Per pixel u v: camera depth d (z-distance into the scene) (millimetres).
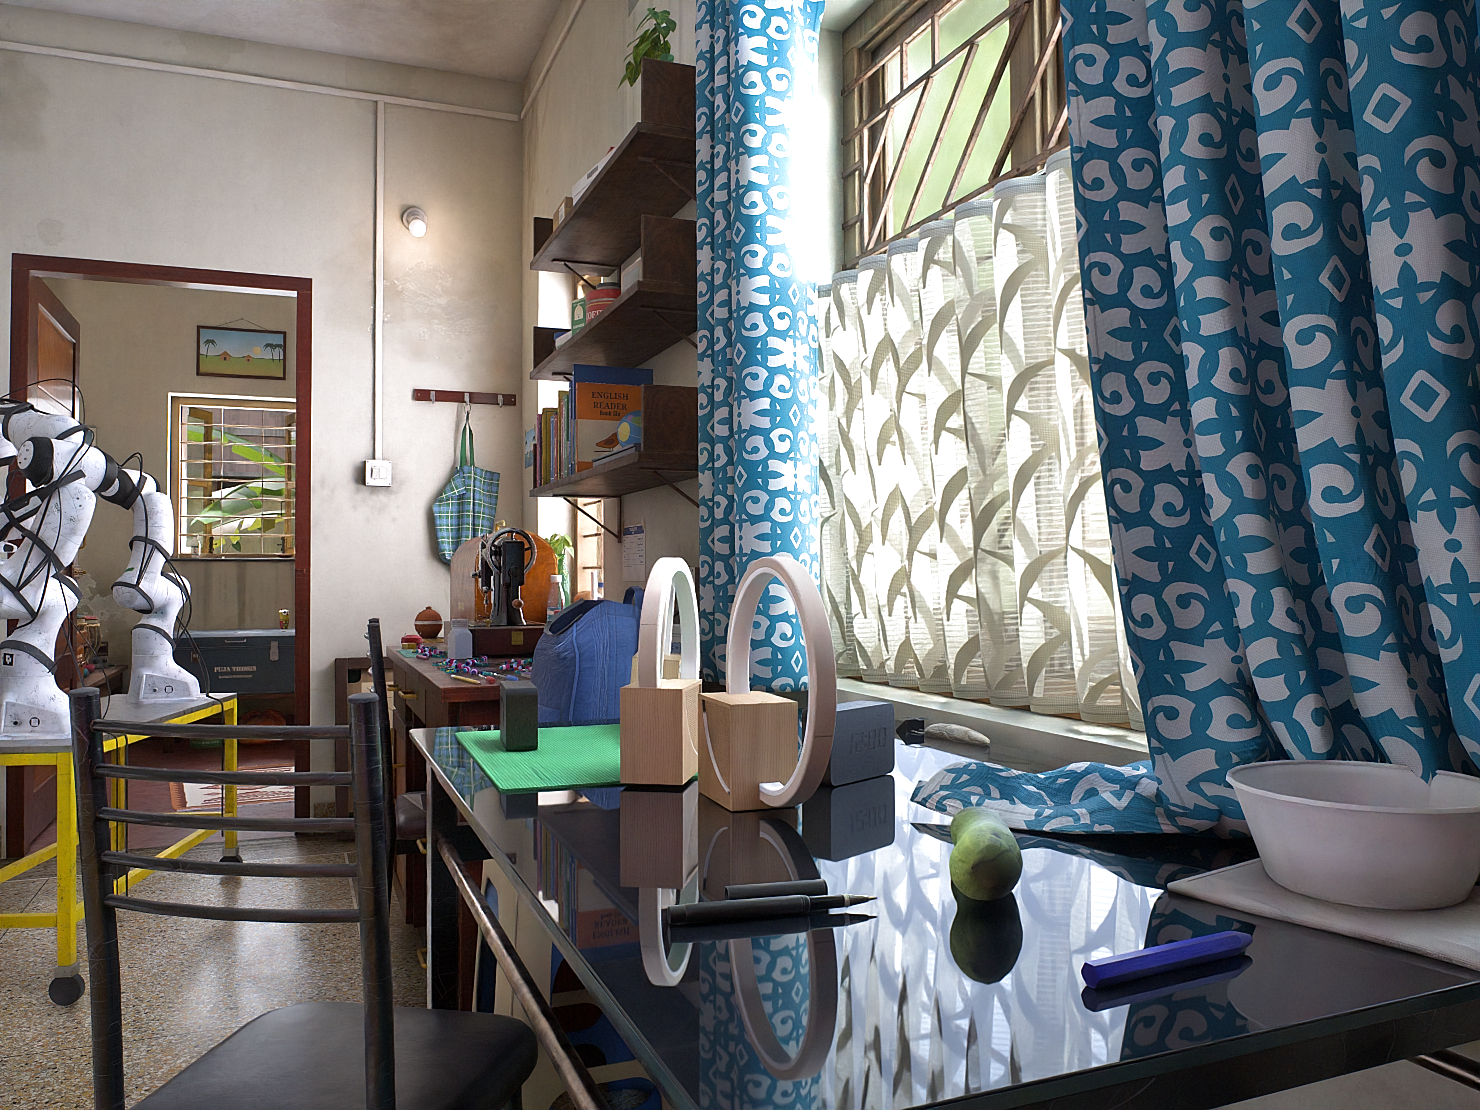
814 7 1909
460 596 3655
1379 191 749
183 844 3086
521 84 4417
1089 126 1018
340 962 2716
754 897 699
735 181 1833
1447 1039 603
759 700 1013
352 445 4150
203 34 3981
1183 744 893
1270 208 846
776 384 1807
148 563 3242
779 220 1824
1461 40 767
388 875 2404
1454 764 756
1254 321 922
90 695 1013
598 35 3316
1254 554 856
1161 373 995
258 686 6105
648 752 1094
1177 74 925
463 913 2003
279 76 4076
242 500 7029
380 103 4199
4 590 2499
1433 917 646
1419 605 818
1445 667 731
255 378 6637
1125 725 1345
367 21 3910
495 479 4312
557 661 1770
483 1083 1160
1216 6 928
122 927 2979
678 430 2140
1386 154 745
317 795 4079
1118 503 965
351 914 983
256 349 6645
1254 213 935
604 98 3247
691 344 2281
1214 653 929
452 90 4314
